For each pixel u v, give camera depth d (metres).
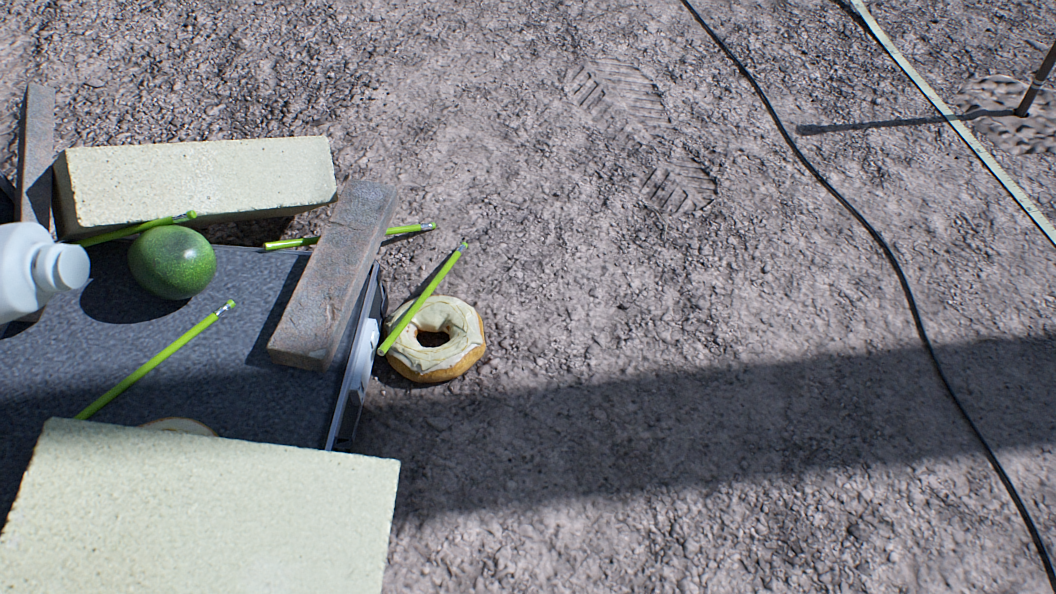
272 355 0.708
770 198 0.951
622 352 0.816
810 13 1.182
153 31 1.138
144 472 0.552
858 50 1.128
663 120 1.033
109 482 0.545
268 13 1.167
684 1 1.197
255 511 0.553
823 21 1.170
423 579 0.675
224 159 0.771
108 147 0.714
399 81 1.076
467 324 0.798
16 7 1.169
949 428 0.767
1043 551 0.693
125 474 0.550
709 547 0.694
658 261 0.888
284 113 1.033
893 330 0.836
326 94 1.058
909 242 0.911
